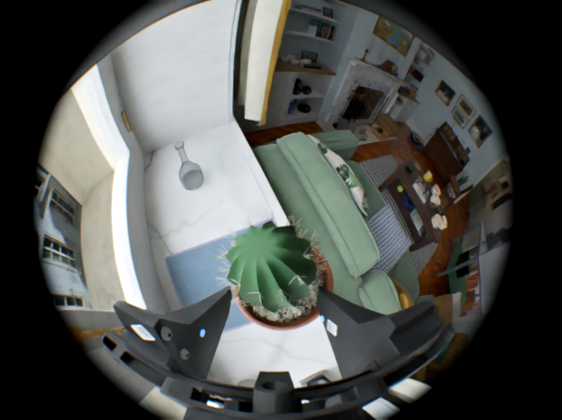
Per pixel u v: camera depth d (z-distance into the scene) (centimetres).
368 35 75.3
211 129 56.4
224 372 25.6
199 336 6.0
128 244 25.0
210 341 6.8
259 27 25.5
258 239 7.8
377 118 216.9
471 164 127.8
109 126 22.5
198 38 22.9
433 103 170.6
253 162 52.2
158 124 42.3
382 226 94.8
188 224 41.5
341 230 51.2
